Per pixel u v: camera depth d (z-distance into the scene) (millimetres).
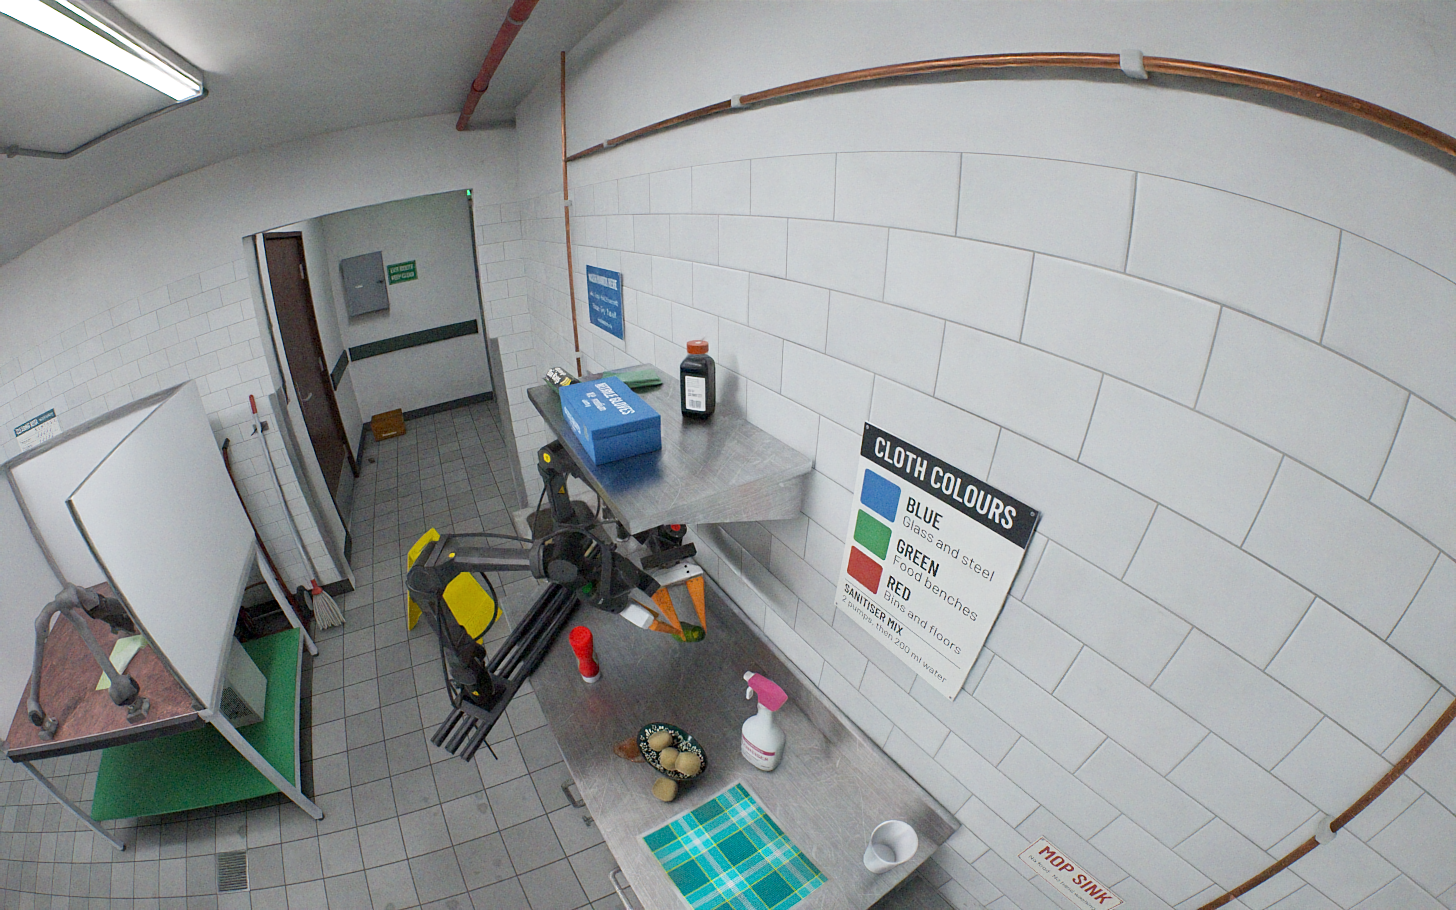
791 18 563
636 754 933
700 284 988
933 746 720
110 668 674
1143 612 394
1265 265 228
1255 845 227
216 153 1143
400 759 1602
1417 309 106
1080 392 423
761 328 857
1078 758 474
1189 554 343
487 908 1125
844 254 649
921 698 727
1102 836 432
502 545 2965
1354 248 148
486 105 1824
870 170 564
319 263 3283
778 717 1023
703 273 967
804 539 910
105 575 610
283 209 1571
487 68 1091
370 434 4421
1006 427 511
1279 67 141
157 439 983
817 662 974
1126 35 246
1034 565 513
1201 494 327
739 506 798
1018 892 567
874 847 725
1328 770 172
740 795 850
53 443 848
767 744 853
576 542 829
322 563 2310
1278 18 115
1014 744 569
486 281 2307
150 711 769
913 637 705
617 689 1087
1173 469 350
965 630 613
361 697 1841
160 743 1052
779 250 760
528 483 2905
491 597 2551
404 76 1167
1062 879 479
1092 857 443
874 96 514
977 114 415
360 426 4247
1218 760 300
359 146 1660
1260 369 256
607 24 1020
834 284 683
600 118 1194
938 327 557
